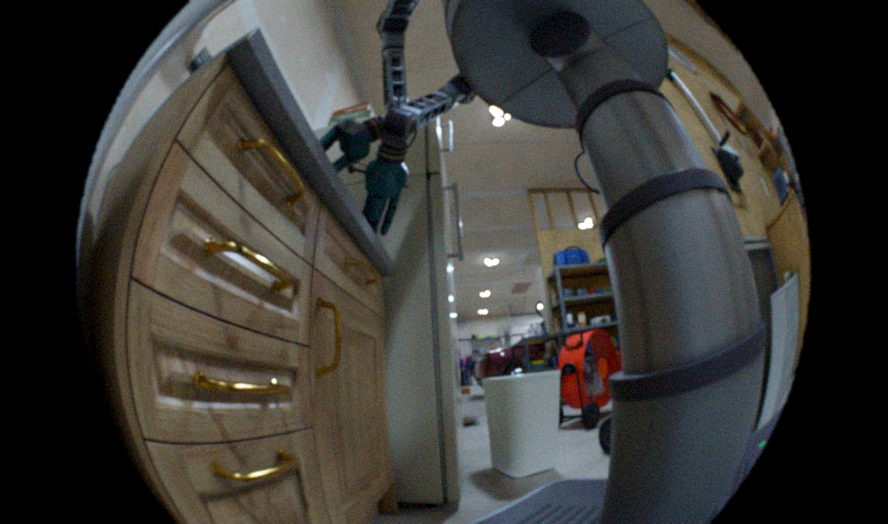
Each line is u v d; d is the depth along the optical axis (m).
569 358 2.096
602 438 1.176
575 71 0.245
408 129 0.745
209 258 0.257
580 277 4.116
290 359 0.412
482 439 2.056
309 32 1.361
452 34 0.285
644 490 0.109
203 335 0.230
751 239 0.613
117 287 0.100
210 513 0.113
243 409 0.271
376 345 0.896
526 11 0.240
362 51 2.188
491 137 3.536
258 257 0.297
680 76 0.973
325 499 0.386
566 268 3.781
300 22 1.194
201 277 0.238
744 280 0.109
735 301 0.108
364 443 0.657
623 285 0.191
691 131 0.804
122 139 0.231
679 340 0.134
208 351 0.234
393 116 0.727
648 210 0.164
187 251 0.220
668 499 0.085
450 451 0.899
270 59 0.270
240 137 0.301
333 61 1.881
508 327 14.197
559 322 3.943
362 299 0.808
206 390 0.216
